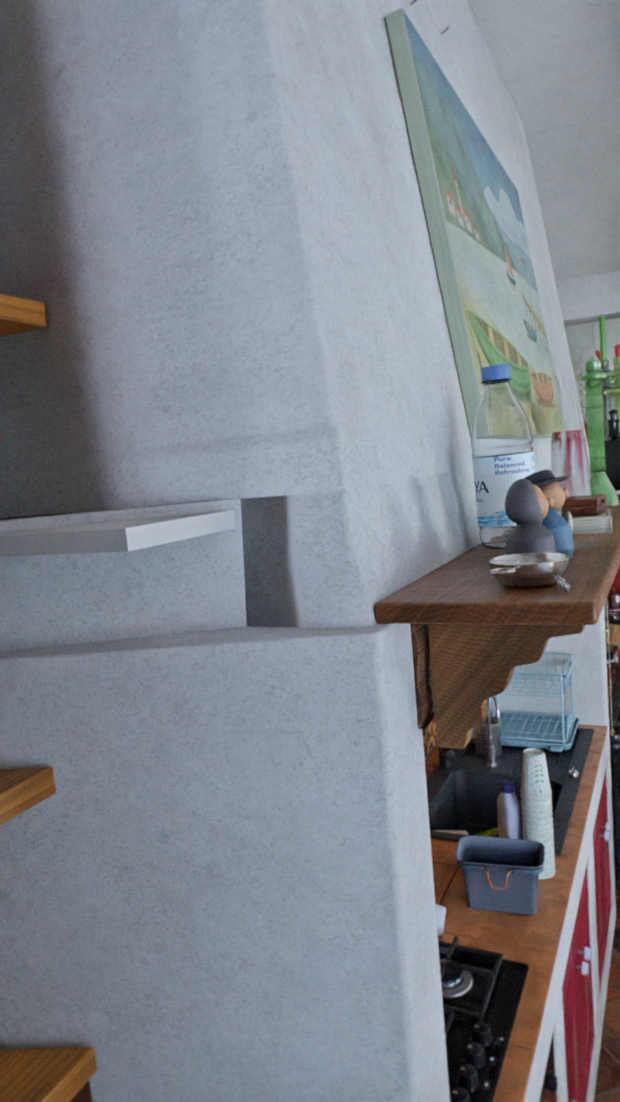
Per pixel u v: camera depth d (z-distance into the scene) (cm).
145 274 85.0
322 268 79.8
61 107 89.5
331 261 82.5
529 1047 139.4
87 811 77.4
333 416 75.8
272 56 77.3
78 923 79.2
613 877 307.3
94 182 87.8
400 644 78.1
